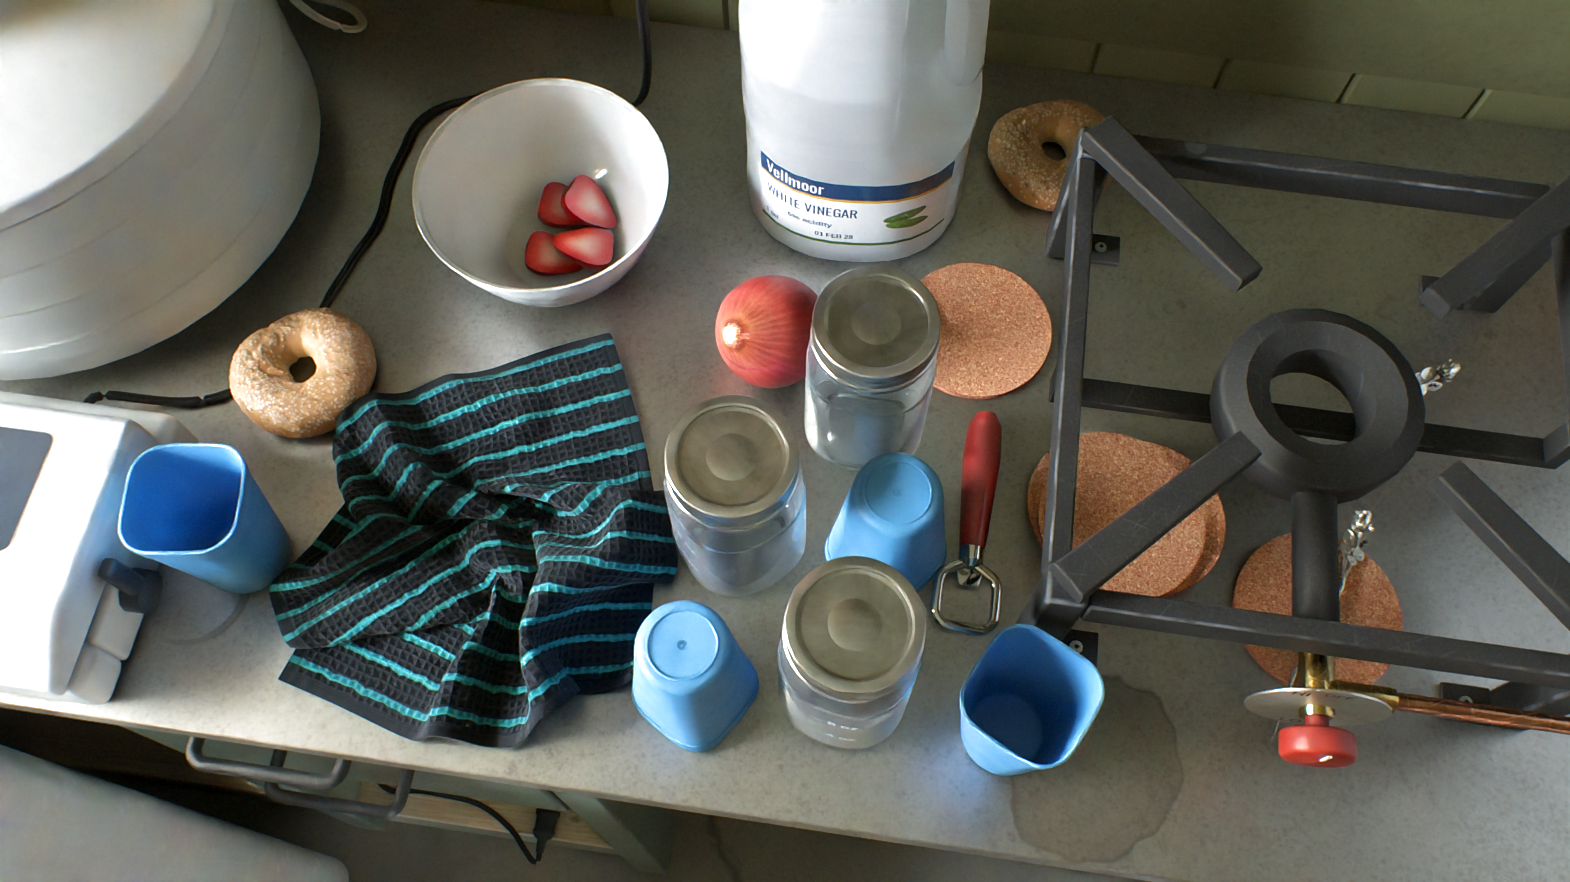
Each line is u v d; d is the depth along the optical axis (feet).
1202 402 2.521
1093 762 2.451
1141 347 2.805
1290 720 2.329
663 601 2.571
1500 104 3.004
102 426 2.399
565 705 2.487
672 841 5.190
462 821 4.816
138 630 2.540
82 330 2.530
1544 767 2.453
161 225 2.442
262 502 2.419
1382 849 2.392
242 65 2.473
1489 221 2.940
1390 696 2.224
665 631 2.211
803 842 5.231
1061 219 2.751
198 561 2.315
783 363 2.580
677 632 2.210
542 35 3.133
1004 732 2.461
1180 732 2.475
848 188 2.613
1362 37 2.877
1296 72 3.006
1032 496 2.619
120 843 3.320
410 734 2.444
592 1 3.132
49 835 3.007
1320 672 2.235
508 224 2.907
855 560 2.153
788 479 2.210
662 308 2.835
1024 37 3.030
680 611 2.223
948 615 2.564
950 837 2.395
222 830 3.924
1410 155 3.010
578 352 2.780
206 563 2.330
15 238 2.255
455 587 2.548
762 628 2.551
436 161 2.749
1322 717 2.213
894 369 2.295
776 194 2.719
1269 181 2.588
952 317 2.815
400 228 2.912
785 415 2.735
